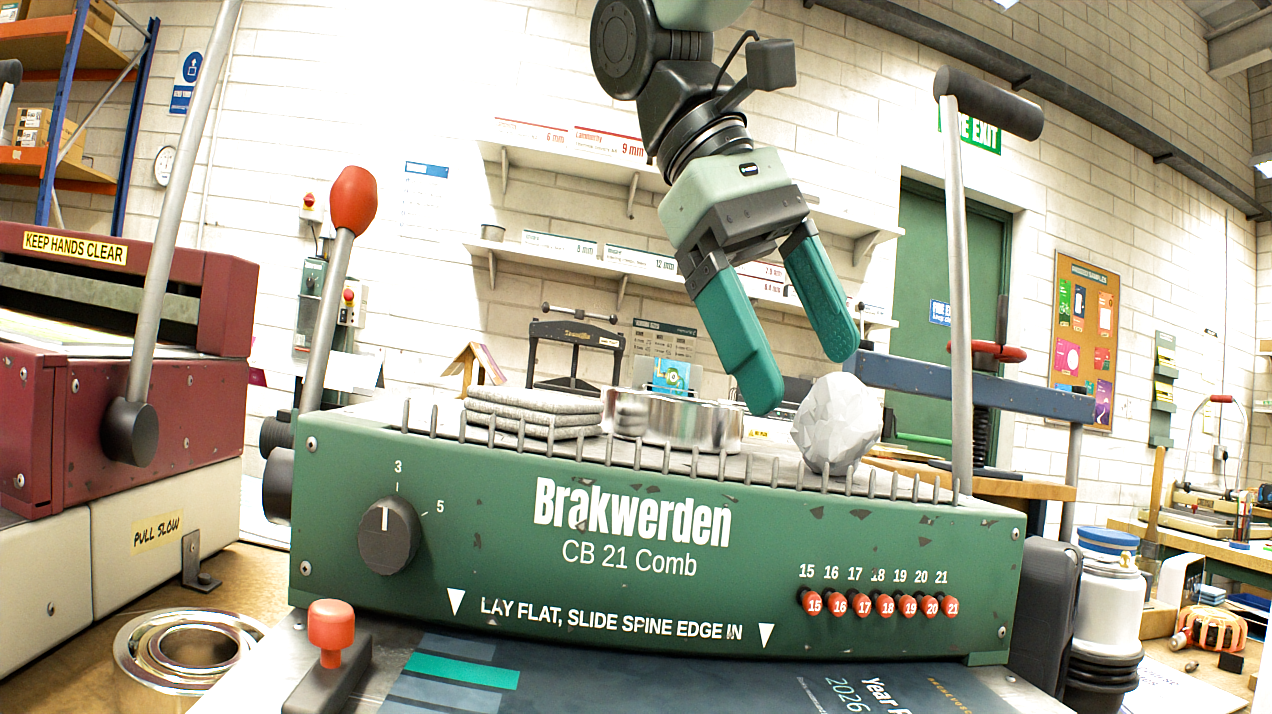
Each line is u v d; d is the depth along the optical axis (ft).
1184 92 11.789
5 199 7.097
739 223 1.303
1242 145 12.309
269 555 1.753
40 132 5.720
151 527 1.201
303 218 8.149
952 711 0.903
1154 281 11.415
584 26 9.147
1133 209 11.292
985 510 1.115
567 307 9.109
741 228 1.301
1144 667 1.799
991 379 2.701
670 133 1.377
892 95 10.124
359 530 0.839
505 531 0.944
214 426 1.518
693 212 1.319
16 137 5.610
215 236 8.060
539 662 0.906
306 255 8.362
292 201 8.310
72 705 0.747
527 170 8.993
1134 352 11.264
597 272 8.743
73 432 0.899
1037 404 2.757
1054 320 10.731
